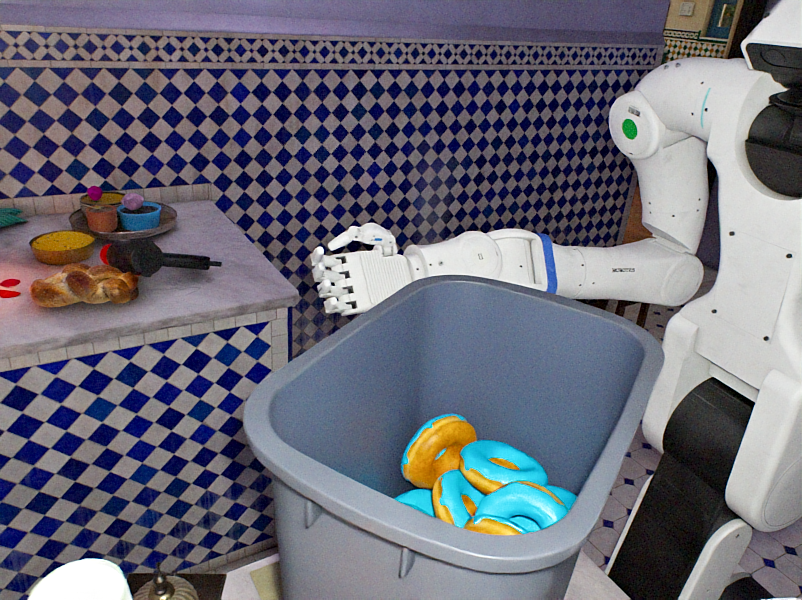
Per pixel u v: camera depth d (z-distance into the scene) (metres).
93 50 1.806
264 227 2.274
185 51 1.925
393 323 0.659
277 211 2.275
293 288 1.559
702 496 0.889
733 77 0.746
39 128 1.814
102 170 1.938
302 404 0.543
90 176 1.928
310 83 2.155
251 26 2.005
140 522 1.578
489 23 2.456
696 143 0.897
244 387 1.569
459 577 0.404
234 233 1.868
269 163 2.191
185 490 1.609
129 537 1.581
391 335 0.661
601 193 3.078
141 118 1.936
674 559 0.924
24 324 1.322
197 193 2.107
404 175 2.481
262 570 0.809
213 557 1.744
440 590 0.417
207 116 2.030
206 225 1.912
